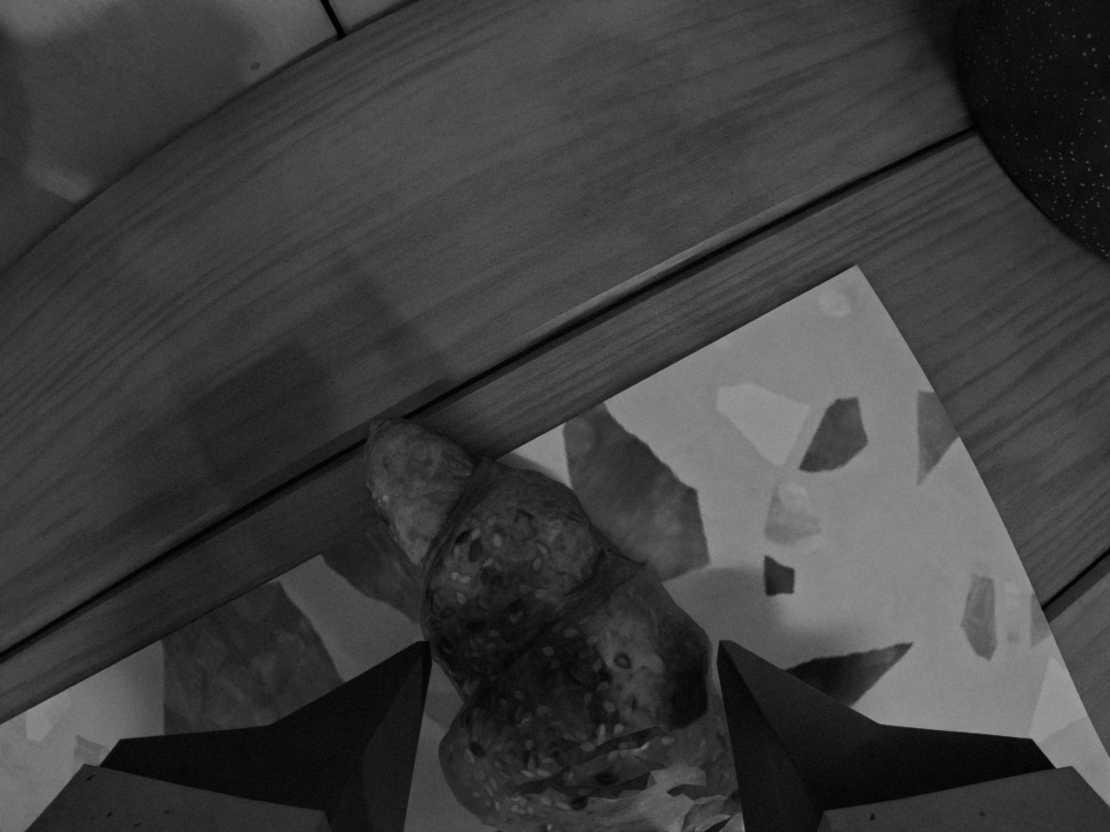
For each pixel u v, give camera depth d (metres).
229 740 0.082
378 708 0.098
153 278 0.186
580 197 0.180
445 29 0.195
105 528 0.173
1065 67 0.134
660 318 0.172
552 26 0.192
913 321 0.167
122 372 0.181
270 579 0.167
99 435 0.178
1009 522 0.156
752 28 0.187
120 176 0.200
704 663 0.127
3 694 0.165
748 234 0.179
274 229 0.185
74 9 0.137
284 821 0.065
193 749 0.078
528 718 0.112
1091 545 0.152
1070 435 0.158
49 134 0.165
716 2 0.190
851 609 0.154
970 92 0.173
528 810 0.109
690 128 0.182
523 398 0.171
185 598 0.167
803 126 0.180
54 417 0.181
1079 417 0.159
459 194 0.182
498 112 0.187
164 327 0.183
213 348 0.180
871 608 0.154
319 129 0.191
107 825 0.060
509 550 0.125
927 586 0.154
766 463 0.162
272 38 0.187
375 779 0.088
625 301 0.181
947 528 0.156
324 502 0.169
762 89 0.183
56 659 0.166
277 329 0.179
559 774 0.109
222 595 0.167
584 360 0.171
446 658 0.128
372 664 0.160
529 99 0.187
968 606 0.152
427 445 0.143
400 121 0.189
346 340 0.177
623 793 0.107
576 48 0.189
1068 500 0.155
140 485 0.174
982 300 0.167
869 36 0.185
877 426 0.162
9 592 0.171
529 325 0.174
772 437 0.163
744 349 0.168
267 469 0.172
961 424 0.161
